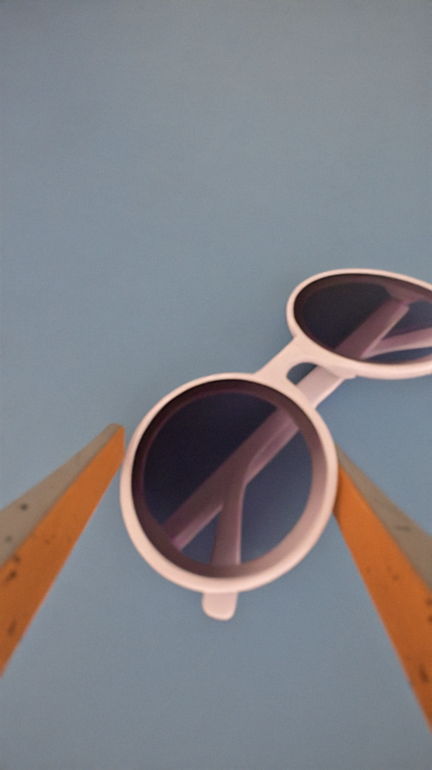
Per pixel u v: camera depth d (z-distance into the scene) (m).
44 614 0.093
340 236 0.159
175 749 0.082
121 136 0.186
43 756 0.081
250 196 0.168
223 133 0.190
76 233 0.154
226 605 0.080
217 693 0.087
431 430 0.119
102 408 0.118
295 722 0.085
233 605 0.080
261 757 0.082
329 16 0.260
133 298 0.139
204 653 0.090
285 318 0.138
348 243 0.157
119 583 0.096
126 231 0.155
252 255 0.152
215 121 0.195
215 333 0.133
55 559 0.062
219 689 0.087
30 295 0.138
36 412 0.117
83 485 0.073
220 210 0.163
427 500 0.109
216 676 0.088
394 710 0.087
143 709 0.085
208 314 0.137
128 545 0.100
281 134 0.192
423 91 0.217
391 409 0.122
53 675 0.087
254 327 0.135
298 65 0.226
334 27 0.252
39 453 0.111
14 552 0.050
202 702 0.086
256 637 0.092
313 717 0.085
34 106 0.195
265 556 0.079
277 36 0.243
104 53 0.224
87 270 0.145
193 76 0.215
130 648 0.090
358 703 0.087
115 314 0.135
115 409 0.118
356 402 0.123
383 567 0.060
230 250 0.152
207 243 0.154
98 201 0.163
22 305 0.136
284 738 0.084
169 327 0.134
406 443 0.117
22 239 0.151
